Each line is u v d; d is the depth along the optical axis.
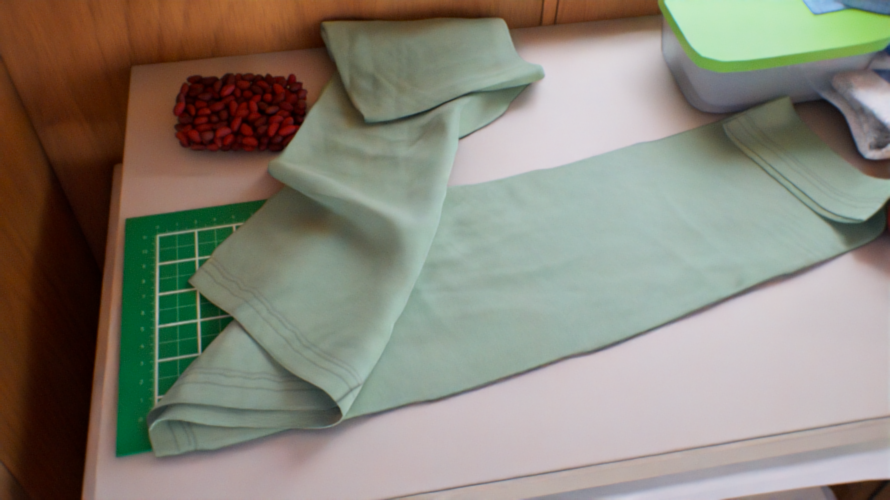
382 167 0.610
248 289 0.532
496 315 0.533
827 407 0.497
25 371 0.638
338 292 0.534
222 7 0.671
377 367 0.507
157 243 0.567
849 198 0.594
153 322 0.526
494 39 0.689
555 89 0.683
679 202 0.600
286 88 0.658
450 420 0.488
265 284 0.531
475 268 0.558
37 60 0.678
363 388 0.496
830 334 0.531
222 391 0.484
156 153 0.628
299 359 0.501
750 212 0.591
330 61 0.702
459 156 0.631
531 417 0.490
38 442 0.645
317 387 0.492
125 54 0.688
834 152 0.633
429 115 0.647
